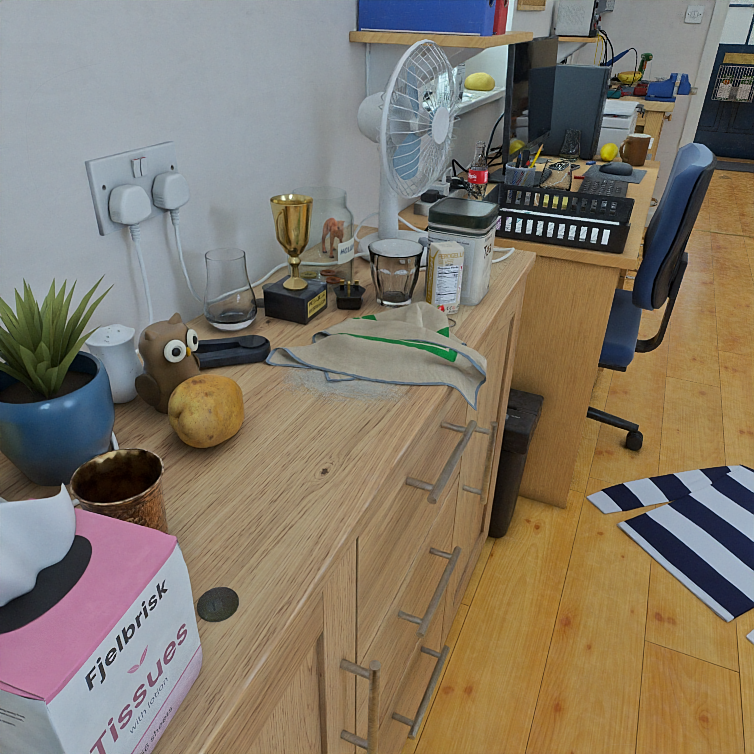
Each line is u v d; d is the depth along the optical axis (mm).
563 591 1517
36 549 352
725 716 1258
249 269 1073
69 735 311
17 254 666
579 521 1726
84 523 389
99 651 322
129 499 474
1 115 618
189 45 829
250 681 437
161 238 860
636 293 1609
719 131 6059
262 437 680
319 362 817
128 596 342
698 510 1762
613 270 1416
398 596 834
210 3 847
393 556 763
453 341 827
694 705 1276
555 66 2013
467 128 2056
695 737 1220
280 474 627
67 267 729
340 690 681
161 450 656
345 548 560
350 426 701
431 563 992
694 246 3791
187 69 835
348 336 820
